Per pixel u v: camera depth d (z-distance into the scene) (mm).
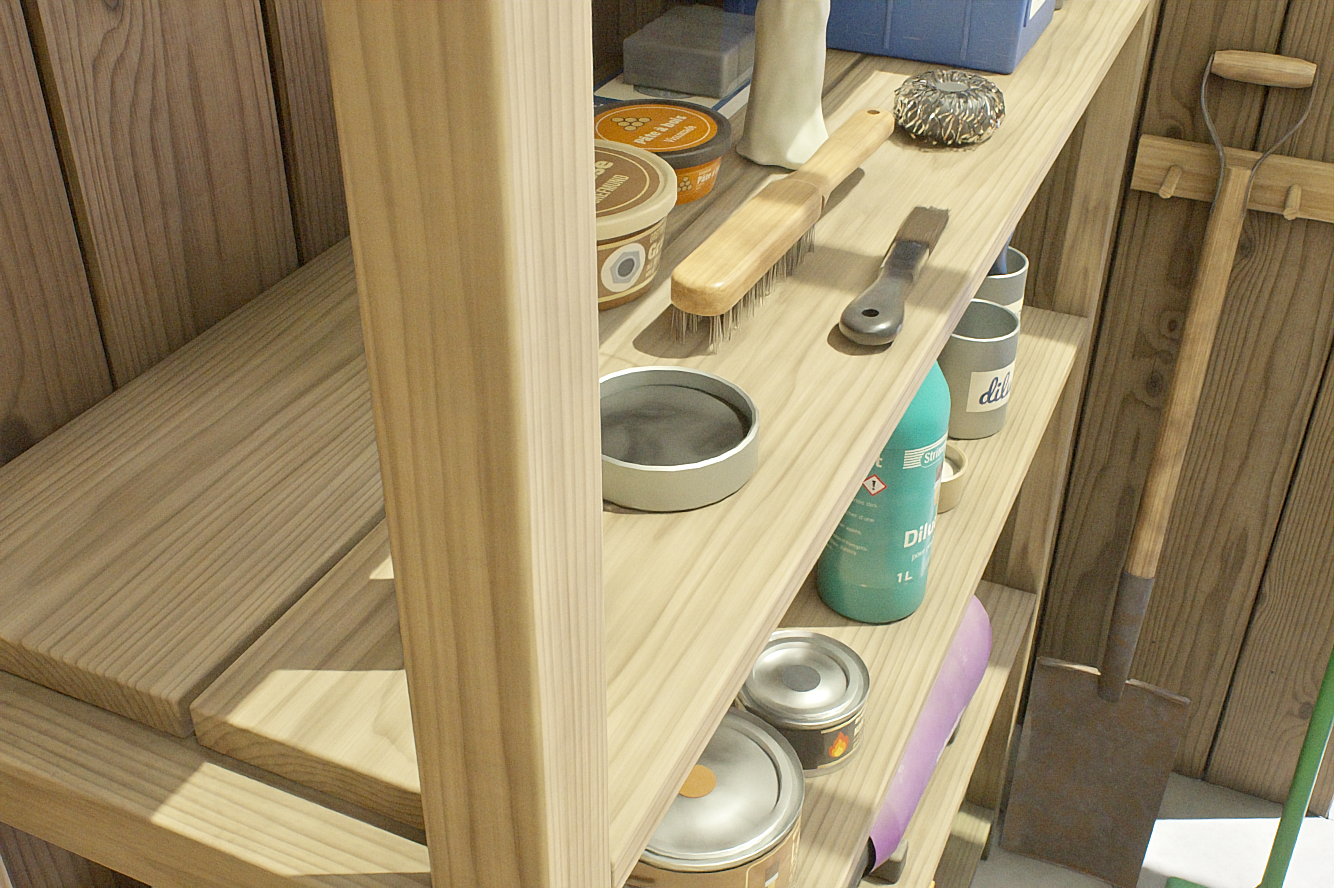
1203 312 1577
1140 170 1608
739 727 870
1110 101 1335
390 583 554
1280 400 1697
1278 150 1556
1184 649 1928
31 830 523
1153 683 1977
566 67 290
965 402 1240
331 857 469
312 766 485
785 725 904
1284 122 1539
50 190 614
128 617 537
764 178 886
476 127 274
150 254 681
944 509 1167
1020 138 945
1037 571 1634
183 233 698
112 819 493
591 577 368
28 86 591
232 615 538
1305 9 1475
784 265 759
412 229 294
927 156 918
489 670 355
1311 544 1774
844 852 877
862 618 1050
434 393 314
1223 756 1991
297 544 575
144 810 485
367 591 550
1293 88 1518
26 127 594
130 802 488
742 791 830
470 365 306
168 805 487
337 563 566
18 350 619
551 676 359
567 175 302
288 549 572
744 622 537
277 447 633
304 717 494
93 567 561
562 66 288
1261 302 1647
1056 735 1844
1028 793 1884
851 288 764
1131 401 1779
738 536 581
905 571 1028
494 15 261
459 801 388
